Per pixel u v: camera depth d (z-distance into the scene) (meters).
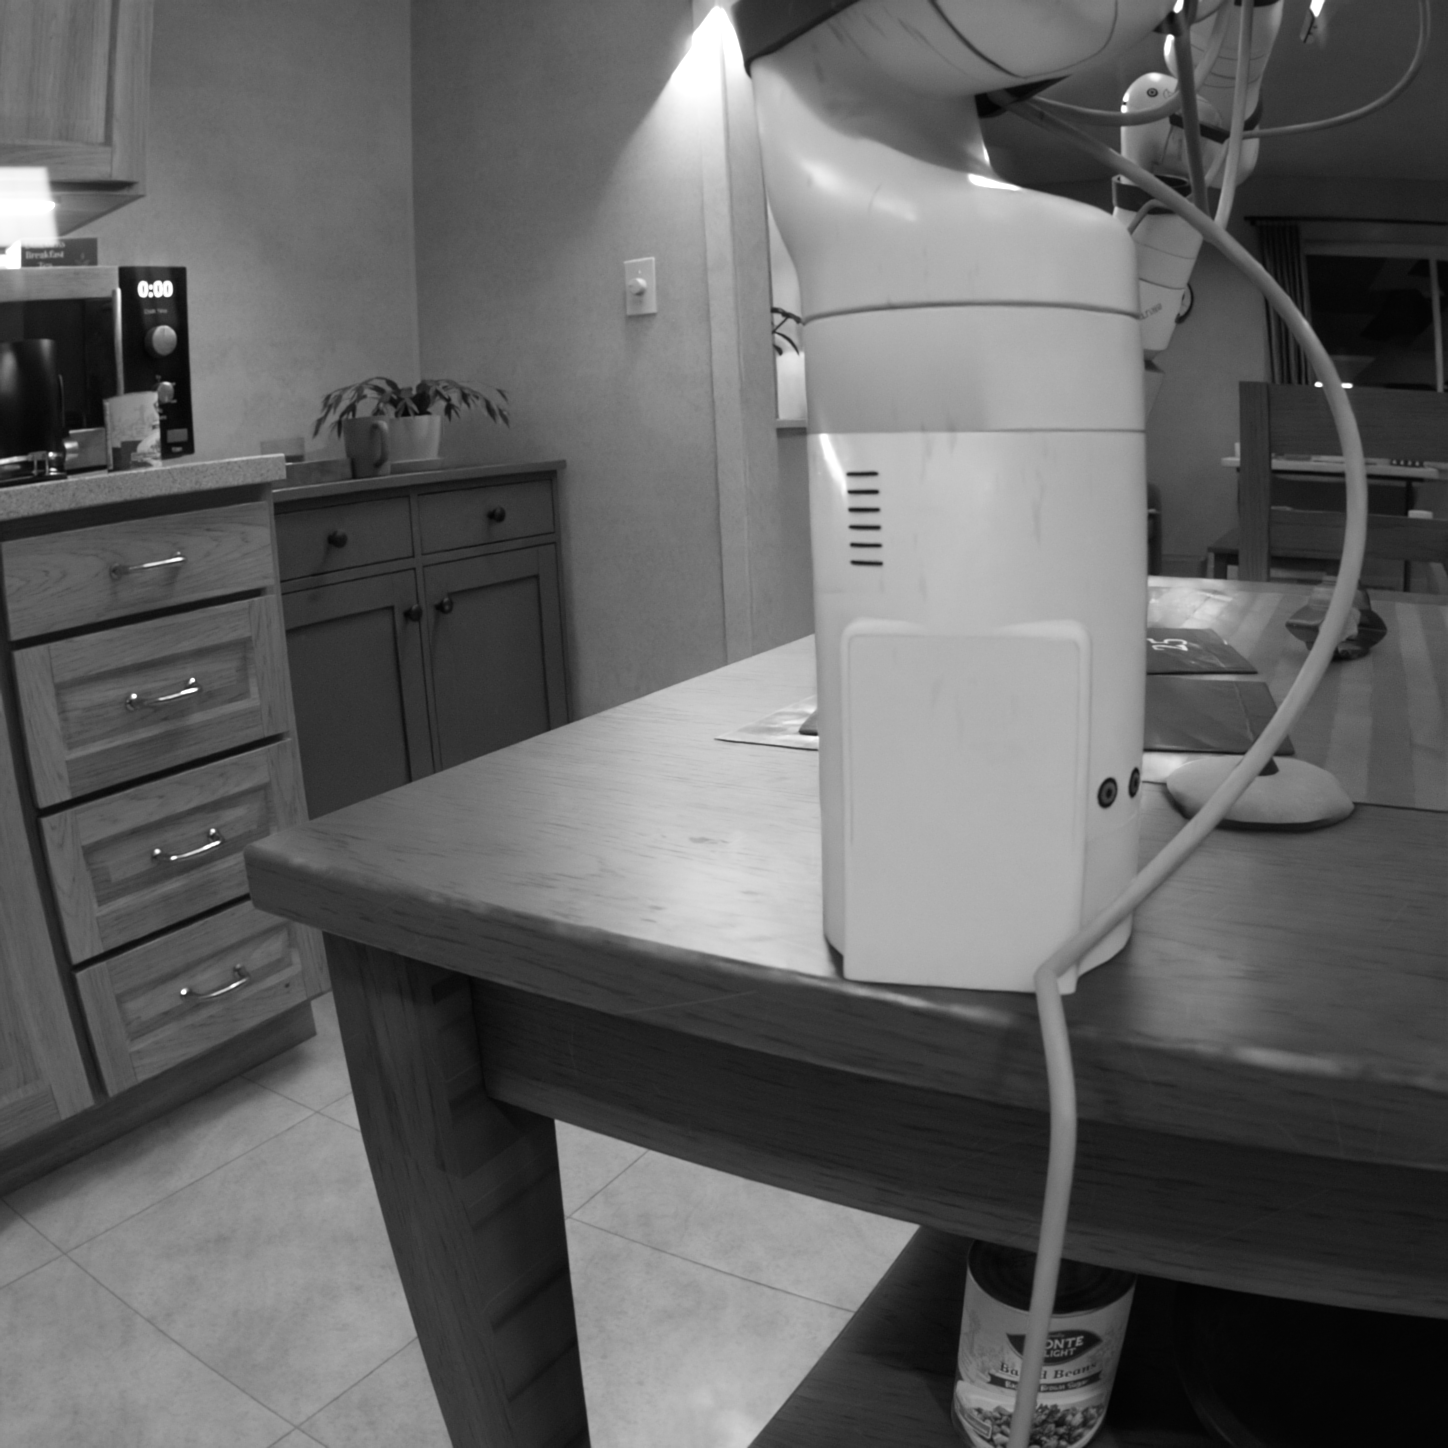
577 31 2.191
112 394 1.479
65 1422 0.934
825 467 0.299
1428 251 5.478
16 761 1.275
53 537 1.274
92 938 1.361
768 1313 1.163
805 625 2.673
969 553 0.275
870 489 0.285
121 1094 1.420
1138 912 0.340
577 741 0.577
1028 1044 0.284
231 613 1.523
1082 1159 0.326
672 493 2.336
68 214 1.630
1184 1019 0.273
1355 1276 0.284
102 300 1.437
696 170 2.137
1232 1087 0.257
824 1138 0.375
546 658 2.444
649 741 0.571
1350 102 4.140
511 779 0.518
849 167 0.275
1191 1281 0.314
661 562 2.387
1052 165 6.049
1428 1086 0.229
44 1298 1.128
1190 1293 0.460
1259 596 0.939
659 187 2.187
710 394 2.240
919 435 0.274
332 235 2.335
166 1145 1.484
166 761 1.451
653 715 0.622
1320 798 0.401
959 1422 0.473
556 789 0.500
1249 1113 0.255
